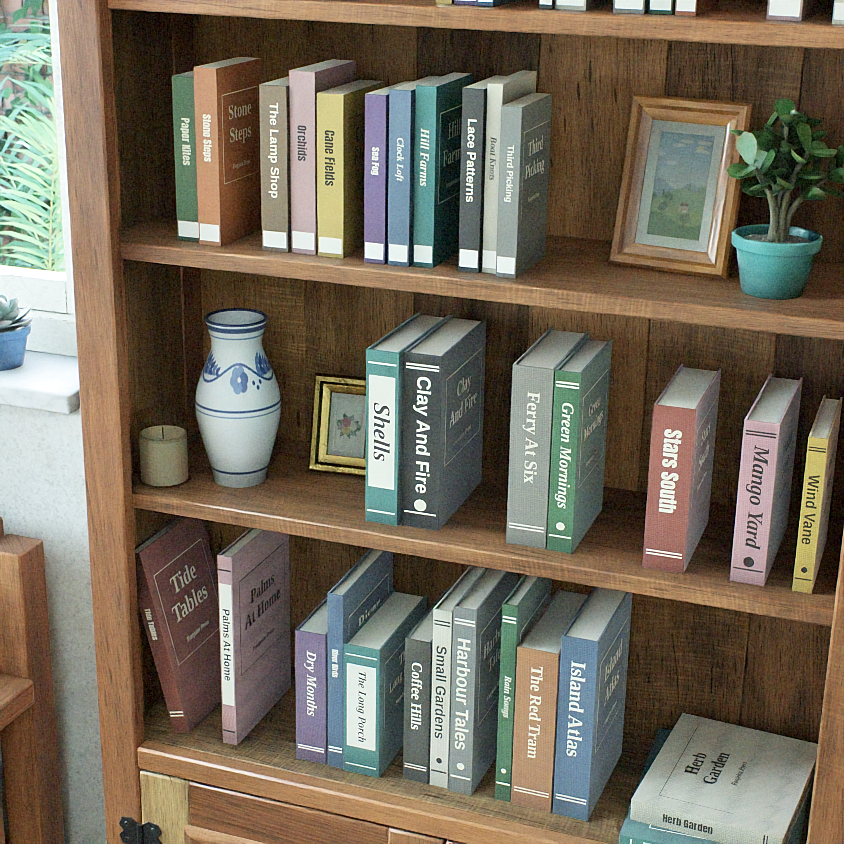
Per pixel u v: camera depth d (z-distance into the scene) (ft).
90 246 5.680
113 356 5.796
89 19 5.394
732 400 5.921
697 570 5.482
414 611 6.315
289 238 5.599
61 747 7.800
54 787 7.616
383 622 6.224
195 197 5.680
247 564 6.242
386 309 6.302
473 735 5.985
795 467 5.915
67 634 7.557
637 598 6.318
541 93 5.435
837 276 5.432
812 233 5.190
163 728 6.498
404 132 5.293
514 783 5.986
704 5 4.978
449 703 5.985
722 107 5.281
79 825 7.923
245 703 6.405
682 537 5.407
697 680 6.340
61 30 5.445
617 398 6.077
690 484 5.336
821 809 5.367
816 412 5.821
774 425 5.175
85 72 5.464
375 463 5.741
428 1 5.218
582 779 5.870
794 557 5.599
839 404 5.464
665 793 5.781
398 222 5.404
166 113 6.126
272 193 5.552
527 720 5.877
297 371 6.536
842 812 5.343
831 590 5.350
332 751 6.222
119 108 5.798
